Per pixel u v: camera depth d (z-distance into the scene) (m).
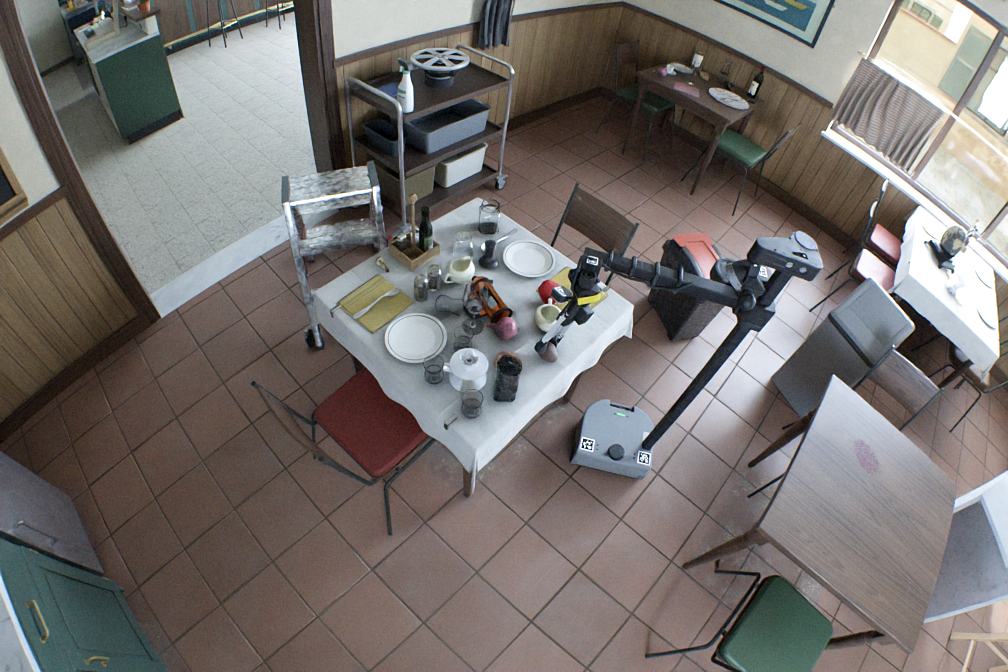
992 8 1.611
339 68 2.237
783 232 3.498
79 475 1.733
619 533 2.005
